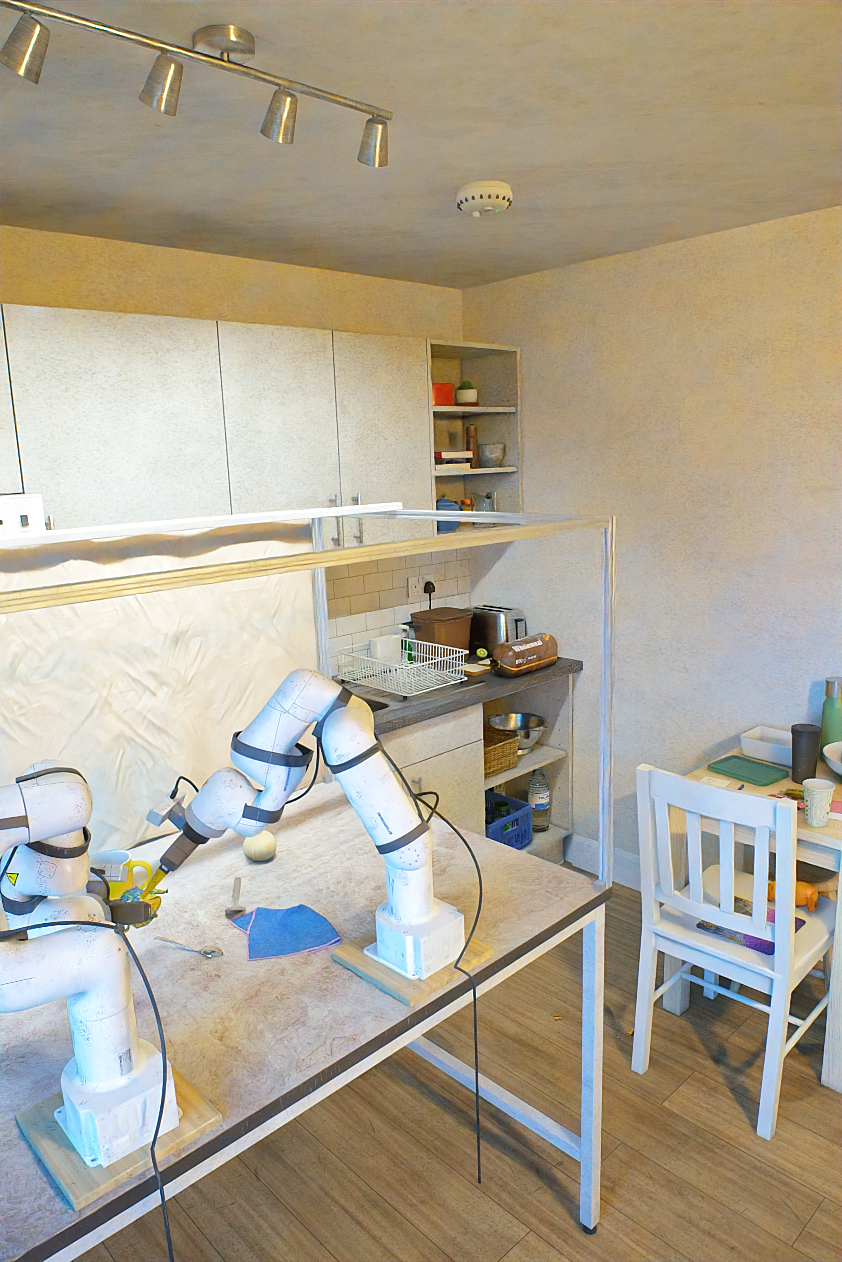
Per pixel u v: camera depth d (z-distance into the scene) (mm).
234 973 1464
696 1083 2329
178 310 2717
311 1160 2118
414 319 3399
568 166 2054
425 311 3433
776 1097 2108
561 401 3284
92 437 2255
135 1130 1056
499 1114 2249
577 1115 2234
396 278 3284
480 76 1541
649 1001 2345
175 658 2000
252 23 1316
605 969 2876
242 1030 1313
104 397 2263
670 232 2715
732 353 2759
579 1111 2248
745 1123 2177
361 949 1497
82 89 1517
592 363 3153
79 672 1836
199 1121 1107
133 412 2323
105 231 2450
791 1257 1794
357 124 1746
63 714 1833
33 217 2275
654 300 2927
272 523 2141
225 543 2053
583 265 3108
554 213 2461
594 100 1664
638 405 3044
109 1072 1067
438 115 1715
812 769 2476
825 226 2483
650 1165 2060
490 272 3237
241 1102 1161
